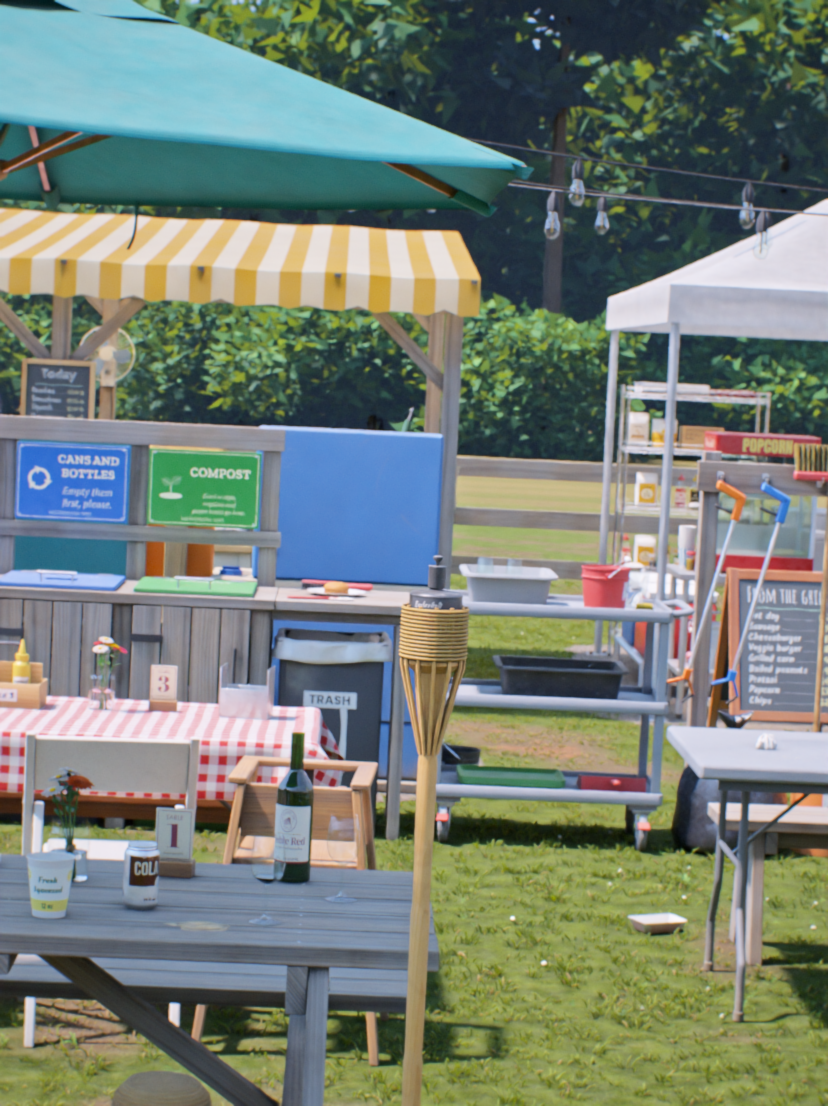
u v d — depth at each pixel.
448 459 13.587
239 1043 6.834
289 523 10.853
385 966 4.648
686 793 9.897
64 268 13.230
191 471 10.206
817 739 7.813
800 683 12.821
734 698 10.360
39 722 7.368
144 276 13.239
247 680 10.327
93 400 13.502
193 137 4.039
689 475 18.960
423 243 15.652
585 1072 6.717
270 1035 6.930
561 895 8.887
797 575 12.913
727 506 16.509
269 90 4.404
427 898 4.075
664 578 13.582
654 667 13.615
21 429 10.184
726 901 9.007
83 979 4.983
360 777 6.804
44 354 13.520
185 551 10.802
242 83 4.407
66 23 4.491
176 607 9.735
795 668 12.831
